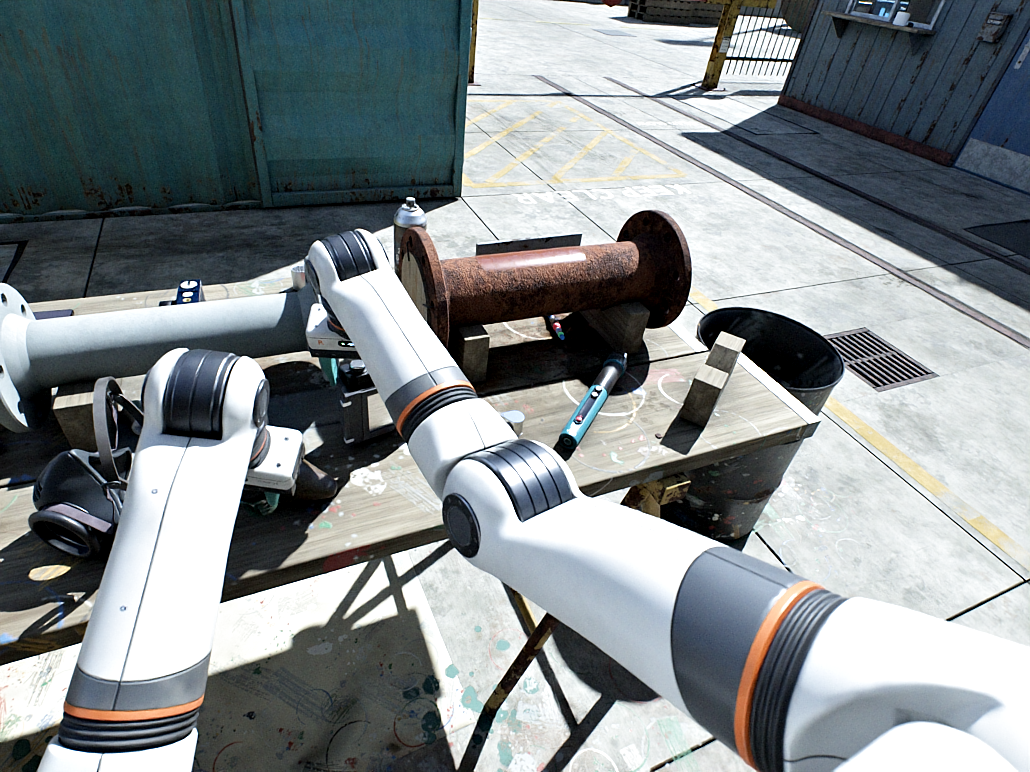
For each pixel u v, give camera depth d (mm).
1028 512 1935
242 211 3151
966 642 229
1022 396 2486
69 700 340
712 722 273
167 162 2947
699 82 7617
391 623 1412
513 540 385
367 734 1216
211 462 393
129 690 337
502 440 477
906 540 1785
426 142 3307
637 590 311
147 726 340
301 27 2765
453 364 515
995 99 5027
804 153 5304
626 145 4923
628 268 1005
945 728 146
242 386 406
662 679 295
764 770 266
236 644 1335
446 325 843
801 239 3644
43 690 1220
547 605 367
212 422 400
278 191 3177
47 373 724
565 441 860
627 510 378
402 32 2945
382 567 1529
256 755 1166
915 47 5494
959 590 1658
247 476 496
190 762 360
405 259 928
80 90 2643
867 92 6011
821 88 6471
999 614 1608
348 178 3284
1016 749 191
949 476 2036
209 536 382
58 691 1221
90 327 739
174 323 770
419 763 1183
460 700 1287
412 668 1332
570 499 428
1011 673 211
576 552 348
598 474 832
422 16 2945
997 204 4658
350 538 706
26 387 719
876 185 4736
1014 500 1974
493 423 481
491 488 405
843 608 259
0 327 697
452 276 892
